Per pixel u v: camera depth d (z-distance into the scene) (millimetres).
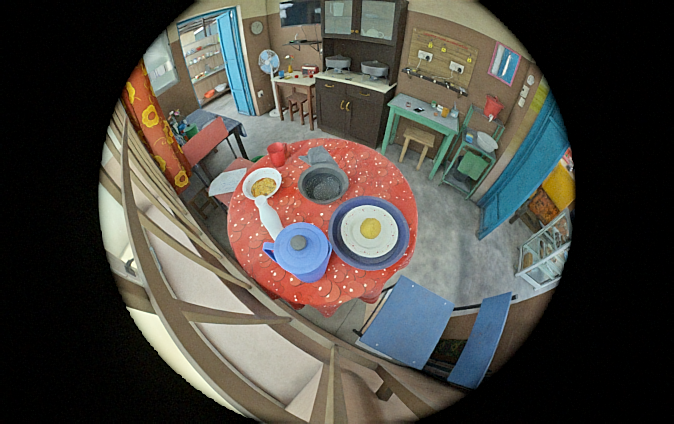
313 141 950
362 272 562
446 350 664
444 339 828
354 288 527
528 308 386
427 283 1373
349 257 587
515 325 403
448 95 1614
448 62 1333
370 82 1770
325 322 1052
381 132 2222
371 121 2020
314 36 1863
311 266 387
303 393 219
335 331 1014
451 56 1264
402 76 1771
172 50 1042
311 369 311
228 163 2231
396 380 214
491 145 1454
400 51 1503
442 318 677
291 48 2155
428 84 1666
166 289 78
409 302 748
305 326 408
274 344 347
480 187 1731
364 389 239
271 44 2222
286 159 873
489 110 1279
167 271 419
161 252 456
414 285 799
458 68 1280
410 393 149
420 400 119
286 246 410
